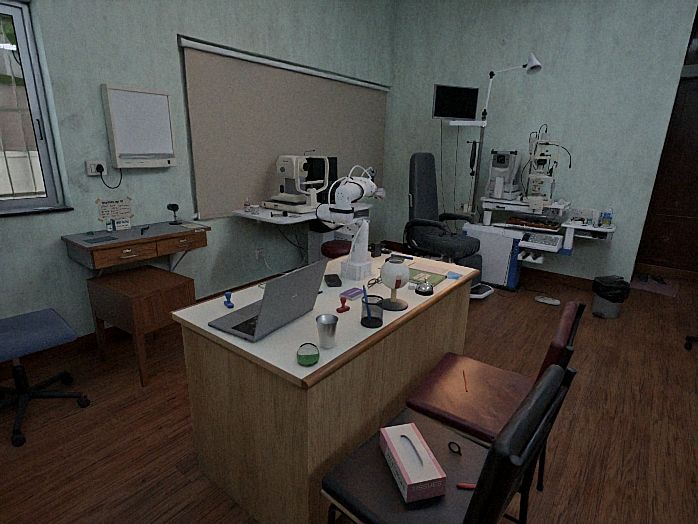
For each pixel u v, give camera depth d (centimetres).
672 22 322.6
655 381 245.2
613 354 276.5
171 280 237.3
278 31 336.0
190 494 158.4
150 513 149.9
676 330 316.5
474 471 110.9
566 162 390.0
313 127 401.4
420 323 167.8
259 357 119.1
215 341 132.7
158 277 241.9
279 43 339.3
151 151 263.9
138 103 251.7
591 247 392.5
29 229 225.7
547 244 359.1
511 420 78.4
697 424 207.2
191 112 295.8
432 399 142.1
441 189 476.6
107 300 226.1
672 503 160.0
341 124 435.1
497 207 389.4
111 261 228.4
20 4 213.2
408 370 167.4
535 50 385.8
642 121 347.6
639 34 336.5
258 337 128.4
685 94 405.1
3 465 170.0
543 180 406.1
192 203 315.3
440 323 186.8
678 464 180.2
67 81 226.3
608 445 190.7
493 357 268.4
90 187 246.1
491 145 430.2
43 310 215.2
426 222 360.1
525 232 379.2
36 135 231.7
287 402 119.9
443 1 428.7
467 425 130.7
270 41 331.5
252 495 146.0
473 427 129.6
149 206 277.6
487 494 74.5
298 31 353.2
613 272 385.5
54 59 219.7
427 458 107.3
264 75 341.6
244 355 123.5
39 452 177.5
